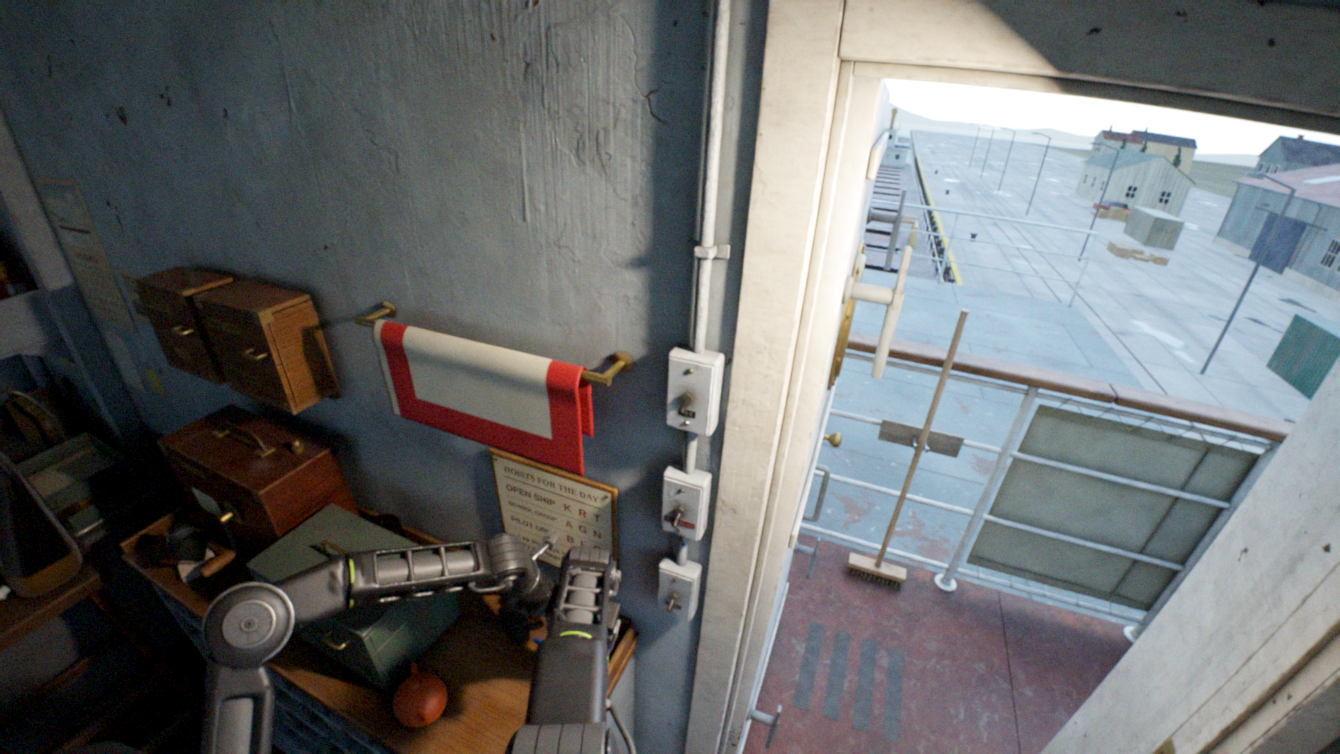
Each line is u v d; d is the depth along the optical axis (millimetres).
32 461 1520
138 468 1774
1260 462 1589
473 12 608
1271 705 611
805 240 575
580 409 778
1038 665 1978
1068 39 404
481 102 660
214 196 978
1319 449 708
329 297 968
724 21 496
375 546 996
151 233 1145
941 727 1774
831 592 2302
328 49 714
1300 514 719
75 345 1516
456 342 782
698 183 601
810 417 831
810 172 541
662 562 889
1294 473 749
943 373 1836
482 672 963
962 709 1830
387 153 758
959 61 445
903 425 2056
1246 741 634
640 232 658
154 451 1805
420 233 804
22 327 1431
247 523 1086
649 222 647
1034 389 1806
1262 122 395
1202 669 846
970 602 2256
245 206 951
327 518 1054
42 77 1063
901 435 2078
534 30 591
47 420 1811
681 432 778
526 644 1019
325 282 953
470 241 772
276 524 1028
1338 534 643
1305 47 337
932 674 1956
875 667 1984
